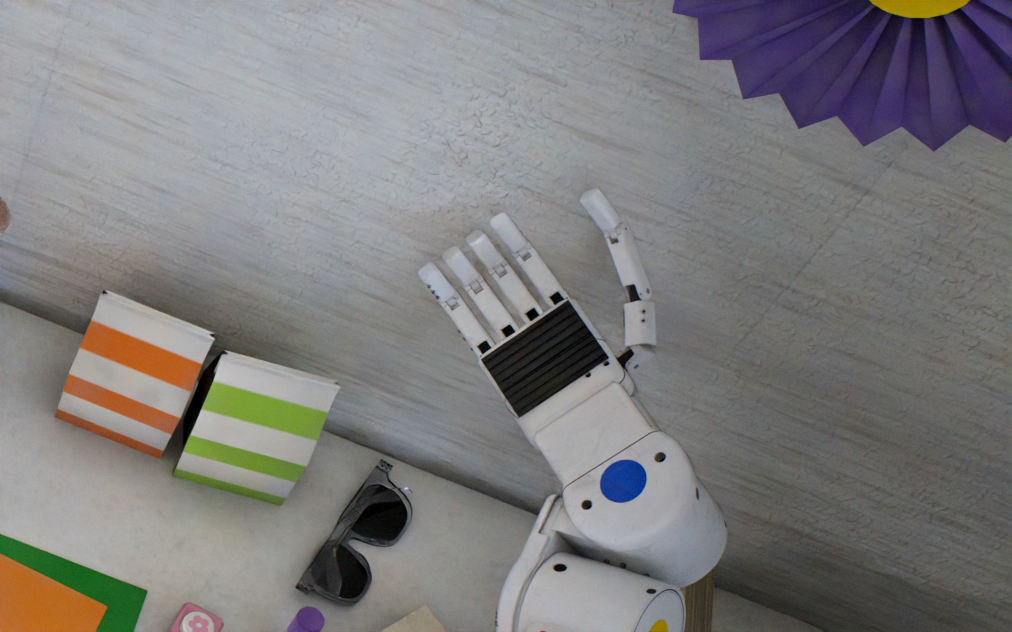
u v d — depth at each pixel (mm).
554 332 1453
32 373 1704
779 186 1385
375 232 1547
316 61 1434
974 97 1250
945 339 1443
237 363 1576
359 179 1510
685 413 1591
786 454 1590
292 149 1508
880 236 1390
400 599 1656
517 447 1690
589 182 1438
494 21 1356
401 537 1687
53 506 1642
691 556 1354
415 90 1425
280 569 1650
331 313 1636
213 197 1576
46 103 1555
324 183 1525
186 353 1592
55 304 1743
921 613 1686
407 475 1720
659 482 1319
